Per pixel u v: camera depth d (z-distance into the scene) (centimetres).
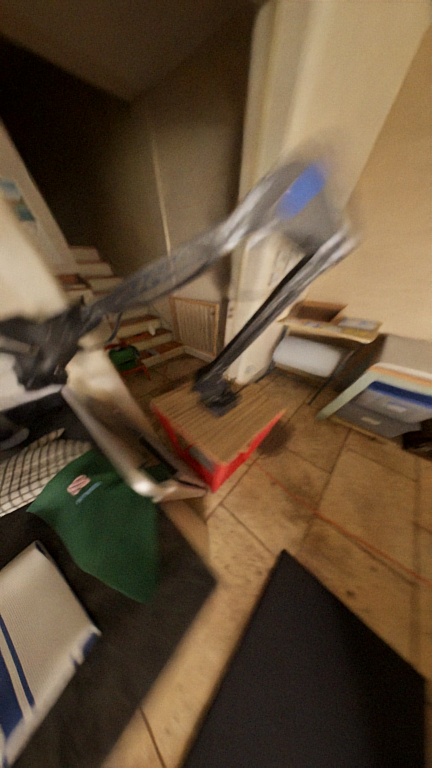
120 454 29.0
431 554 78.8
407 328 120.7
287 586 70.5
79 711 16.9
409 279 106.7
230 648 59.7
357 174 93.0
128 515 29.6
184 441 127.5
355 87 59.8
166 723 50.0
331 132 64.0
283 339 151.0
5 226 27.8
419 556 78.2
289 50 44.2
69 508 29.6
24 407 44.6
